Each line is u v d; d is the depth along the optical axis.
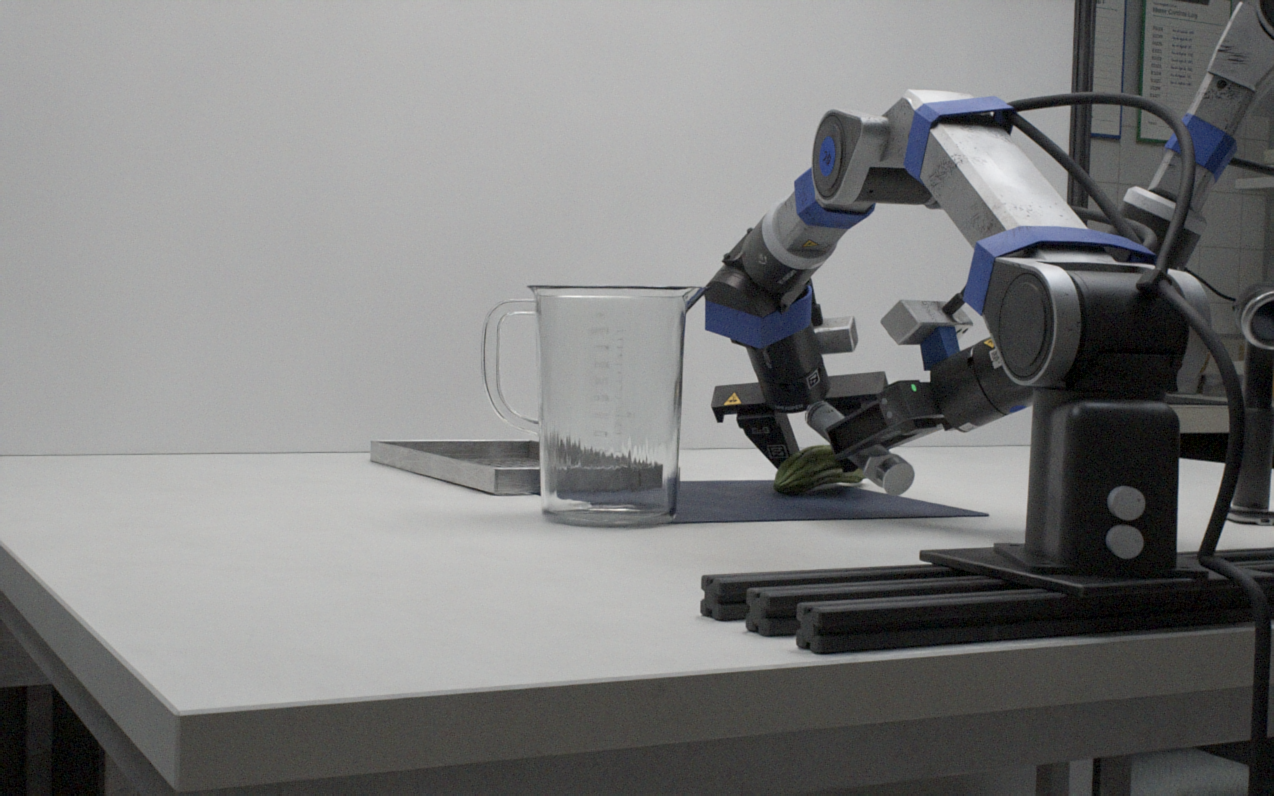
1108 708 0.846
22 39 1.620
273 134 1.734
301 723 0.647
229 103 1.712
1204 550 0.835
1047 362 0.869
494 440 1.750
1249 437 1.368
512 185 1.857
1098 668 0.828
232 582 0.923
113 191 1.666
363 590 0.909
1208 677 0.862
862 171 1.111
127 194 1.672
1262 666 0.804
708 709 0.729
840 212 1.224
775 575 0.867
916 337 1.263
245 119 1.721
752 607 0.818
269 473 1.538
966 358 1.250
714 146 1.969
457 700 0.676
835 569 0.894
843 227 1.253
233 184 1.719
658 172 1.937
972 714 0.807
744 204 1.991
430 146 1.812
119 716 0.718
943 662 0.785
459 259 1.833
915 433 1.264
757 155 1.996
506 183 1.853
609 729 0.707
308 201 1.755
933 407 1.251
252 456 1.708
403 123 1.797
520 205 1.862
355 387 1.788
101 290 1.666
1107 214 0.983
